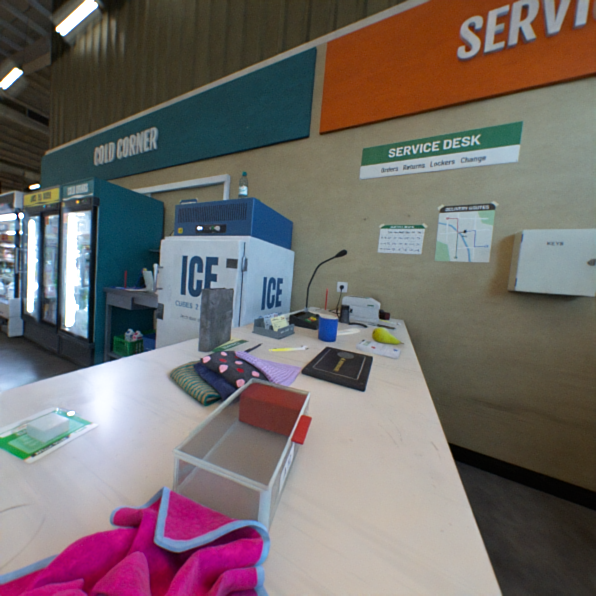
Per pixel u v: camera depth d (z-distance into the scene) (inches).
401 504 9.40
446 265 57.11
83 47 140.79
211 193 92.64
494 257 52.90
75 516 7.96
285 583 6.68
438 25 56.17
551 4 46.70
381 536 8.15
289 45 78.47
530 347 50.35
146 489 9.13
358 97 64.99
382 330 34.11
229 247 50.29
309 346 30.16
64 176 149.68
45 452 10.41
